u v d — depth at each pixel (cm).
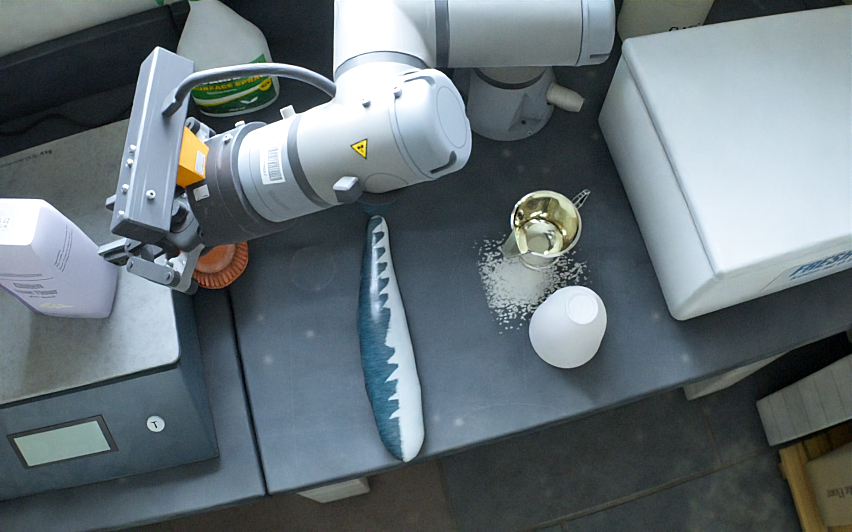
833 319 82.1
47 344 70.4
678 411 167.8
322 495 144.1
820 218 69.0
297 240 86.0
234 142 48.0
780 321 82.1
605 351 81.2
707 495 160.8
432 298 83.5
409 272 84.6
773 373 170.4
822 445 158.1
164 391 71.4
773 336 81.5
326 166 45.0
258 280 84.4
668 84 74.2
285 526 159.7
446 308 83.1
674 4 82.8
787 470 156.7
